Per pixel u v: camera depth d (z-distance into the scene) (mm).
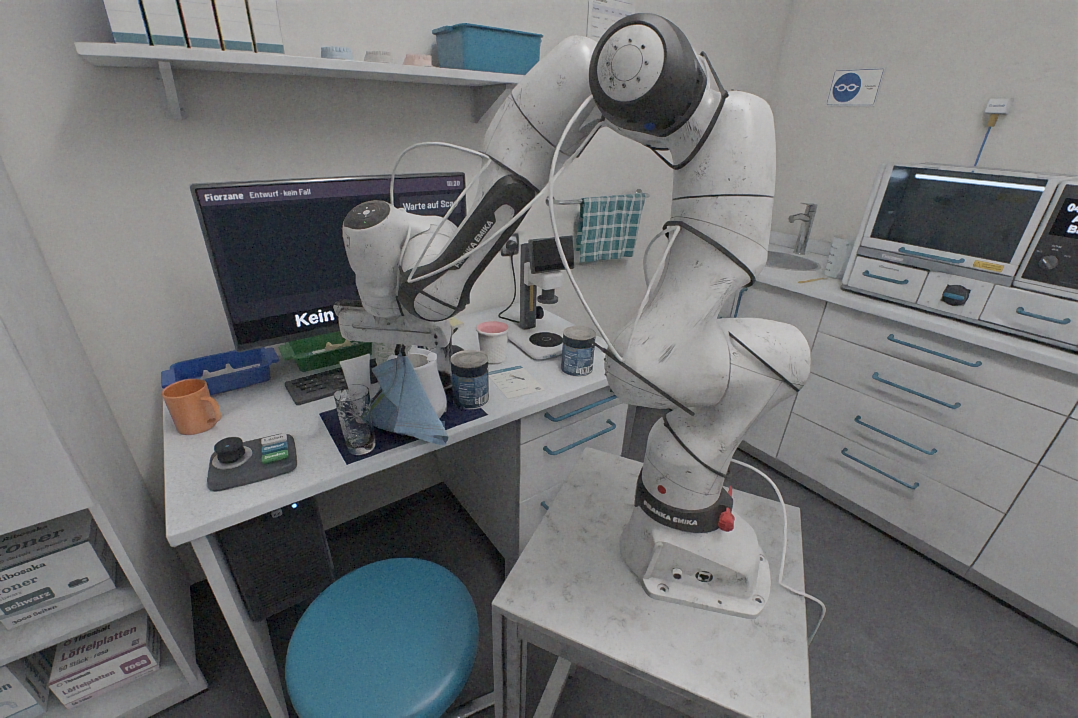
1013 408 1330
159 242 1075
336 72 1025
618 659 581
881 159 1898
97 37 890
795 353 543
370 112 1230
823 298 1665
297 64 924
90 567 988
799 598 662
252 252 901
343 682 773
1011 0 1486
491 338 1264
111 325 1081
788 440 1944
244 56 871
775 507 824
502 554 1526
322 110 1164
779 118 2180
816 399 1805
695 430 604
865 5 1806
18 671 1004
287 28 1060
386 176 995
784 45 2080
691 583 661
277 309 968
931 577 1598
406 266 677
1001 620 1452
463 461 1603
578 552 728
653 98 454
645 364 522
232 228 867
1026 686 1269
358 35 1146
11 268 784
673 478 609
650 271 2152
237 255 888
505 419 1093
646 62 439
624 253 1912
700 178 491
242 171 1117
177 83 985
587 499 832
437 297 659
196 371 1194
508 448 1291
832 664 1328
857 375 1661
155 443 1231
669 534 642
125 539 958
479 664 1313
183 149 1036
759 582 674
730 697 542
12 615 930
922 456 1554
